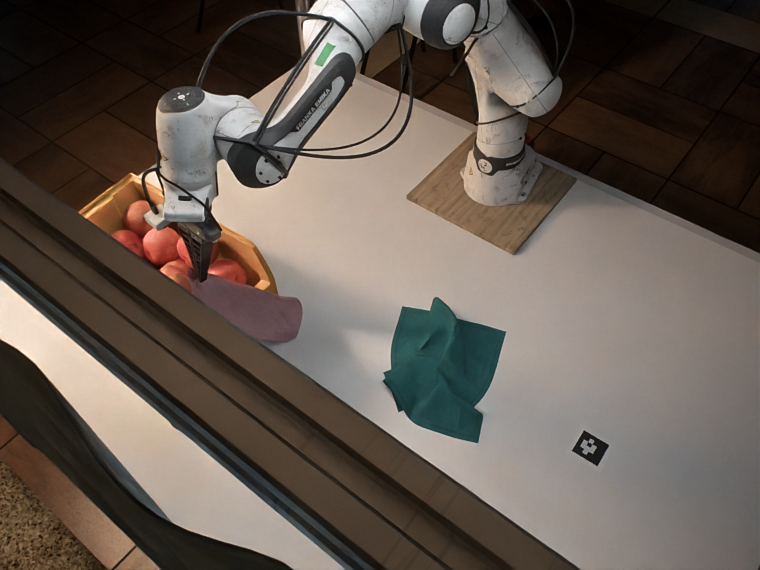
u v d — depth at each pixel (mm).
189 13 3824
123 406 1300
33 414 287
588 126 3121
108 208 1391
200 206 1042
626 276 1476
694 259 1503
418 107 1868
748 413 1263
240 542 1133
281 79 1965
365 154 1016
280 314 1347
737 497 1164
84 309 203
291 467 170
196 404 182
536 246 1537
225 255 1407
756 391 1292
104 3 3915
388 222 1594
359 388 1314
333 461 178
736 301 1427
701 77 3343
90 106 3295
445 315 1386
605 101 3236
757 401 1279
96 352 216
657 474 1193
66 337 1404
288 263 1520
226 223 1602
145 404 1302
